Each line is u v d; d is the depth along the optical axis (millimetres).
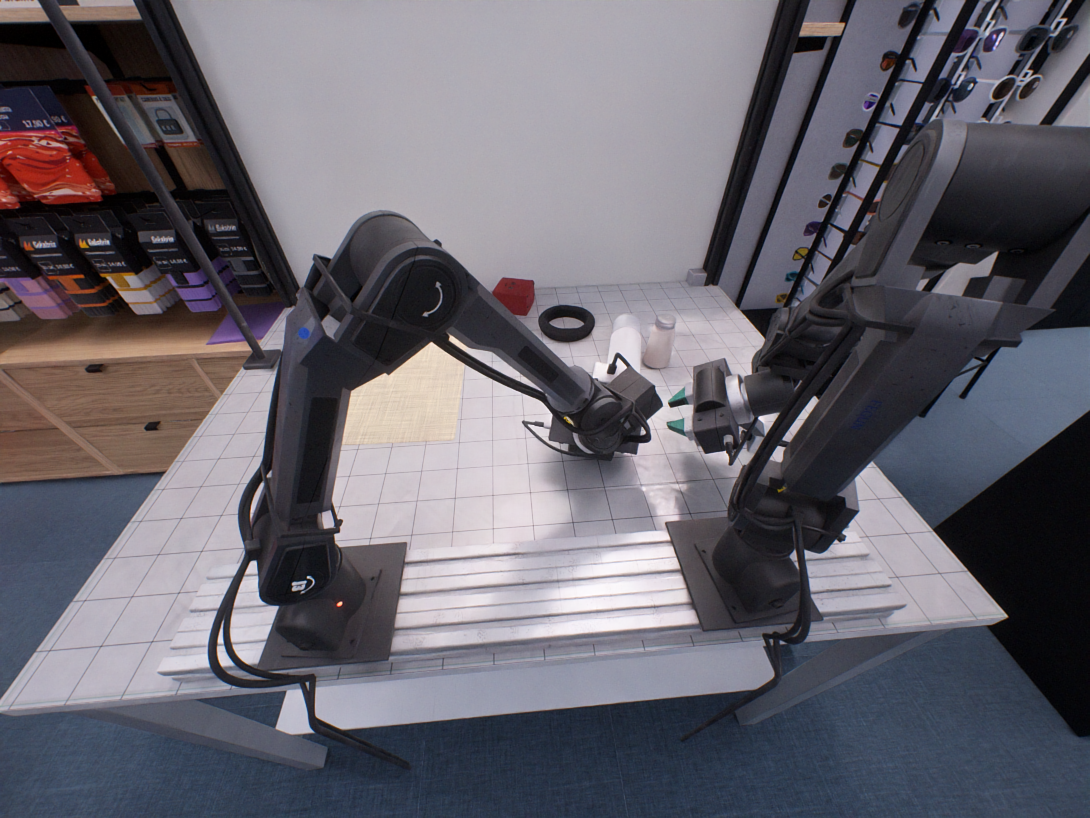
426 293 256
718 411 533
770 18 771
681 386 810
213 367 1345
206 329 1398
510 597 476
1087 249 201
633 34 772
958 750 1028
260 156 861
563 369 400
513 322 332
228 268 1339
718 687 936
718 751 1034
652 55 796
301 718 906
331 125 833
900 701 1104
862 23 1205
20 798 990
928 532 572
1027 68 996
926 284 1357
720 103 859
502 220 989
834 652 709
